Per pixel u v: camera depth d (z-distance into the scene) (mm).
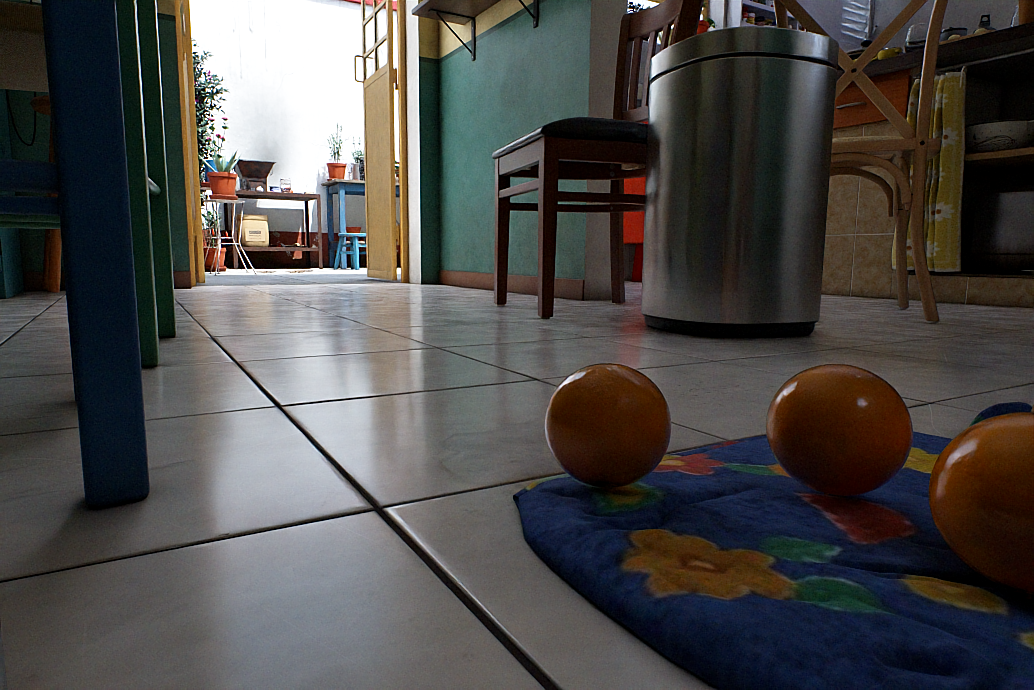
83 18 376
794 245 1268
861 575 296
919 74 2308
